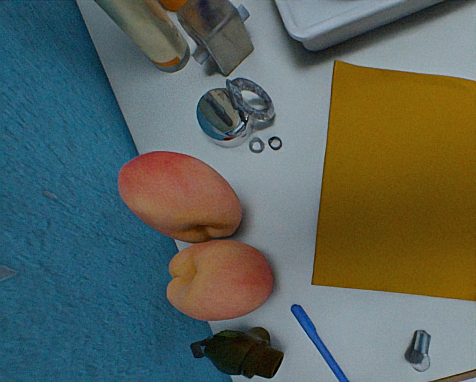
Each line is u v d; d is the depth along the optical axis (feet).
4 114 0.376
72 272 0.382
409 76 0.579
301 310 0.602
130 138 0.637
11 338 0.291
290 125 0.614
